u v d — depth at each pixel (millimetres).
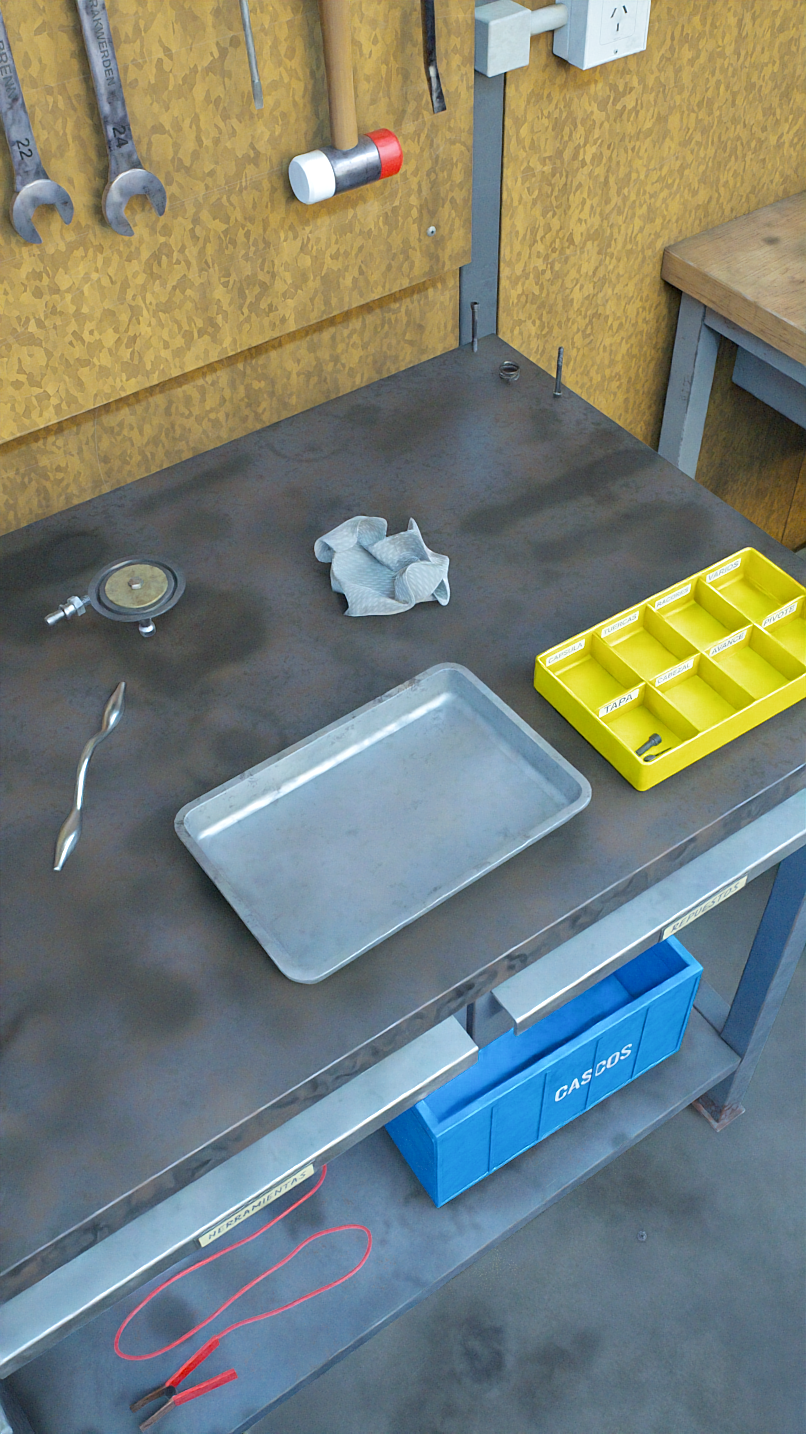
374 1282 1395
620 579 1140
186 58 982
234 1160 886
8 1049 851
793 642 1077
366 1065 870
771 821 1067
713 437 1795
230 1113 817
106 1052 847
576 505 1210
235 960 891
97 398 1126
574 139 1307
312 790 988
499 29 1128
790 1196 1643
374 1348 1535
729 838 1056
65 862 951
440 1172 1372
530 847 949
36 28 906
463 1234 1427
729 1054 1562
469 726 1028
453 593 1134
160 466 1262
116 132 962
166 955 896
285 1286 1395
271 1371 1338
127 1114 818
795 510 2064
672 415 1642
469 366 1369
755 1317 1547
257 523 1205
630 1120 1509
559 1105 1455
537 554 1165
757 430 1849
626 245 1449
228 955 894
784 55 1405
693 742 972
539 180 1314
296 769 989
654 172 1402
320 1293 1389
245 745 1022
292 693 1059
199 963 891
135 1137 808
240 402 1270
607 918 1008
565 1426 1474
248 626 1113
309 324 1211
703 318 1516
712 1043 1572
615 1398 1492
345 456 1270
